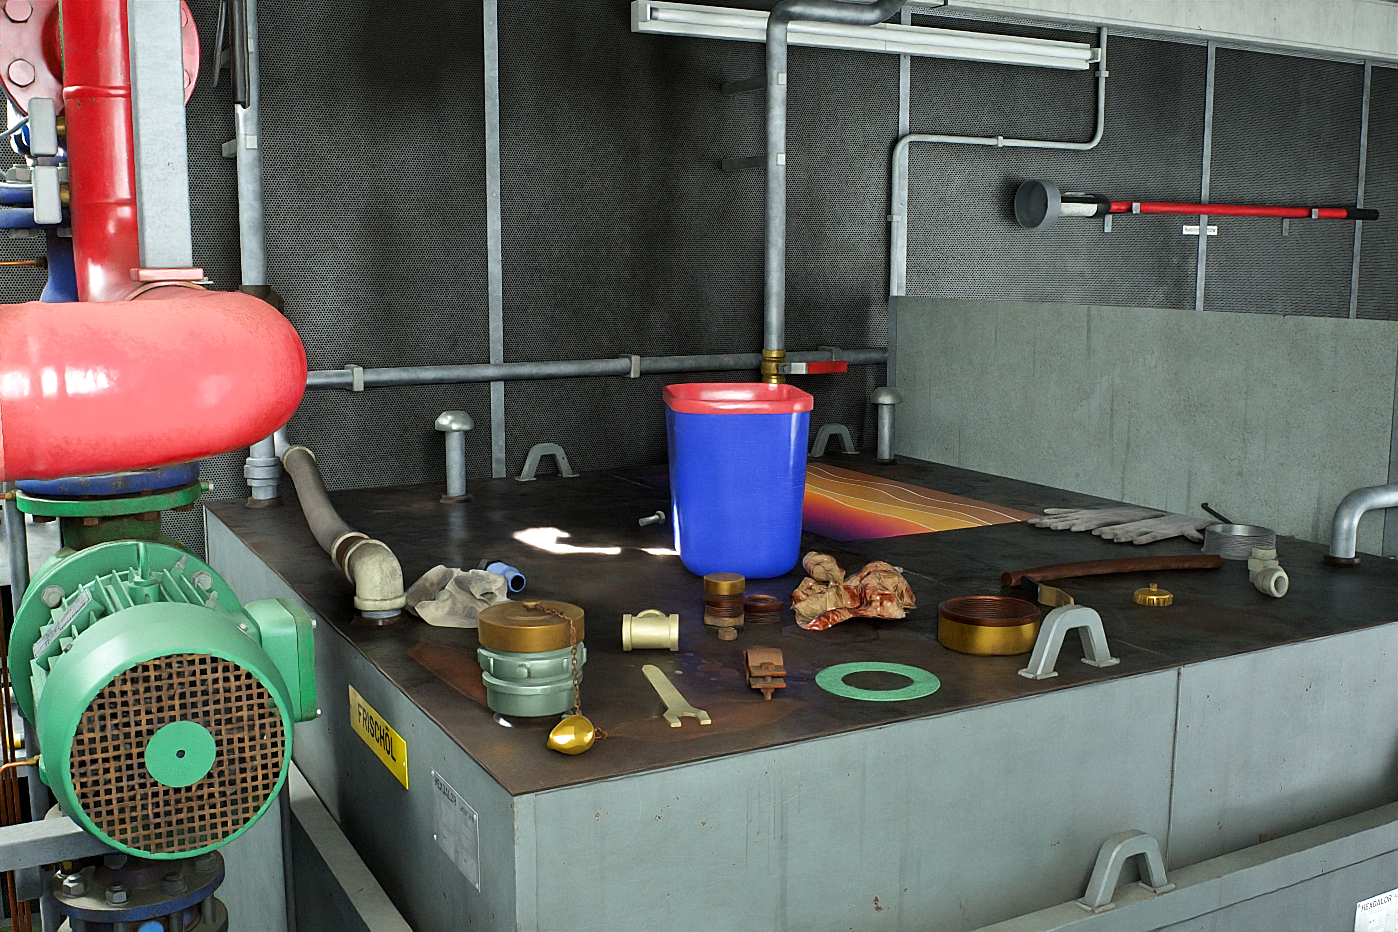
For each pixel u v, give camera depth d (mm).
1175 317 2428
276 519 2299
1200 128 3651
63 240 1497
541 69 2774
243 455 2605
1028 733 1406
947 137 3240
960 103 3271
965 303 2927
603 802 1183
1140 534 2131
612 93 2853
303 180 2586
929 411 3063
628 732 1280
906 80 3186
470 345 2786
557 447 2722
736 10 2919
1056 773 1433
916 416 3106
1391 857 1646
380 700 1498
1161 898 1447
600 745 1246
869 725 1302
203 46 2469
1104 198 3401
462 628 1633
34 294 2396
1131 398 2535
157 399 694
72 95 1250
